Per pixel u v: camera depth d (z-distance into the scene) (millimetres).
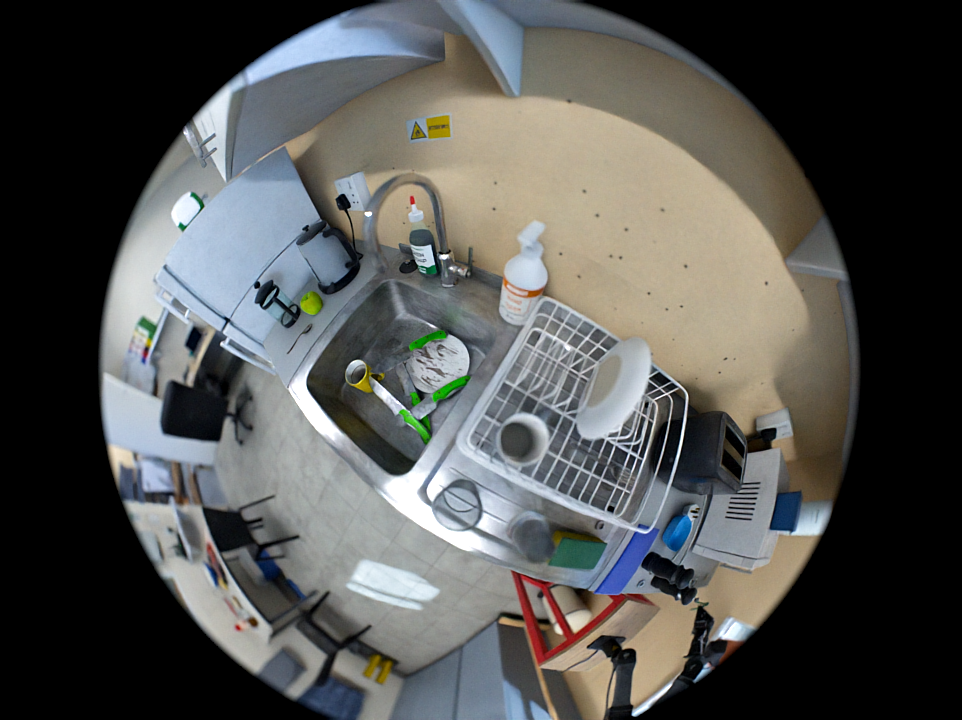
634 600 195
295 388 411
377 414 552
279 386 1324
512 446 349
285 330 485
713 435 191
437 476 357
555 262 369
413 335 650
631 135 80
